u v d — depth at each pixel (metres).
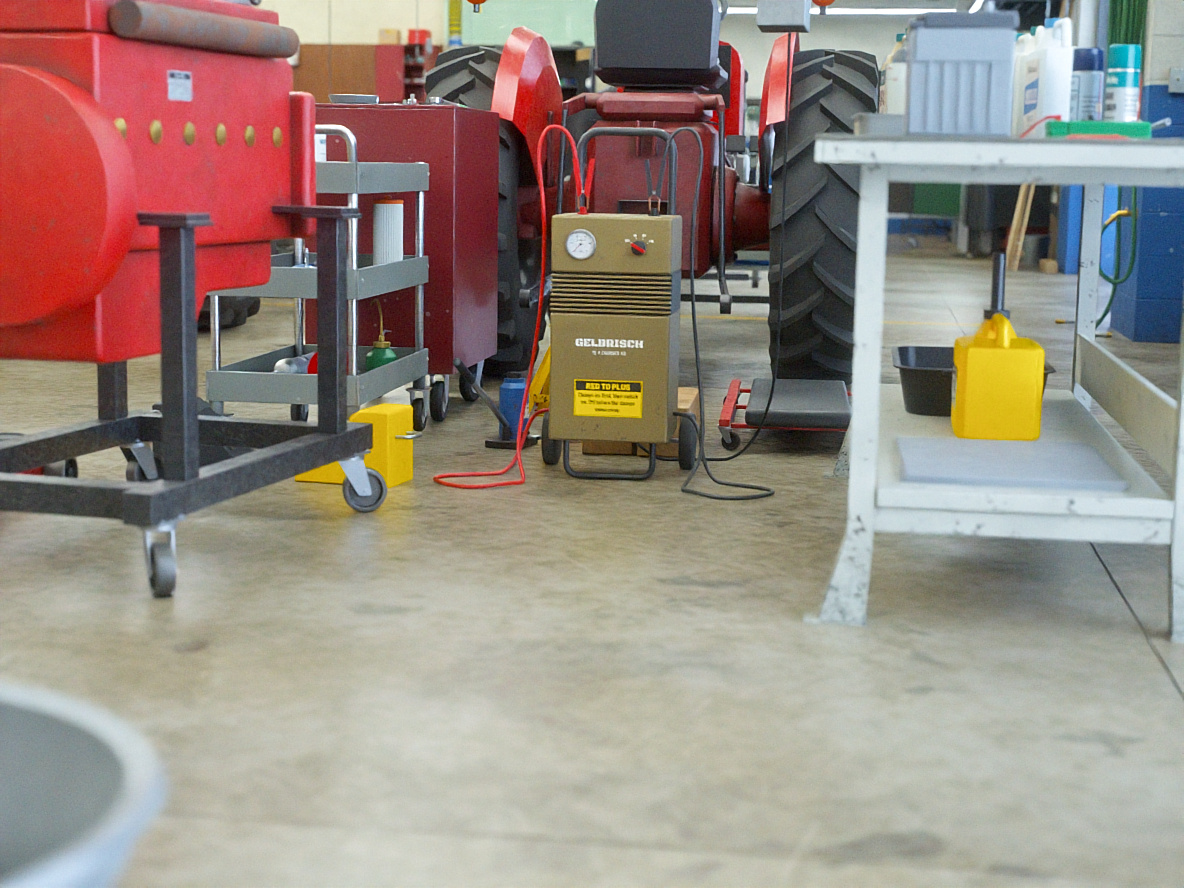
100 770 1.511
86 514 3.384
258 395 4.772
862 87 6.317
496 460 4.979
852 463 3.215
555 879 2.067
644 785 2.386
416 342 5.442
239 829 2.204
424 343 5.606
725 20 23.603
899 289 12.497
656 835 2.208
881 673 2.938
